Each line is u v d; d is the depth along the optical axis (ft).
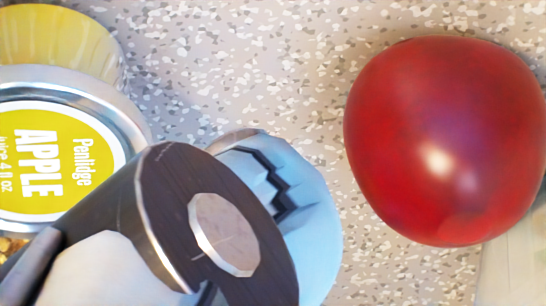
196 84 1.842
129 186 0.359
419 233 1.717
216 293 0.351
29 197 1.742
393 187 1.700
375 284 2.155
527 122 1.710
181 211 0.364
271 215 0.405
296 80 1.847
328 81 1.852
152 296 0.345
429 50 1.732
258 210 0.392
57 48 1.670
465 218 1.689
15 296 0.341
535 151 1.715
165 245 0.351
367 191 1.743
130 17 1.756
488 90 1.700
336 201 2.017
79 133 1.670
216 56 1.810
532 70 1.859
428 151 1.674
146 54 1.800
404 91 1.705
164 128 1.895
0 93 1.610
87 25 1.726
